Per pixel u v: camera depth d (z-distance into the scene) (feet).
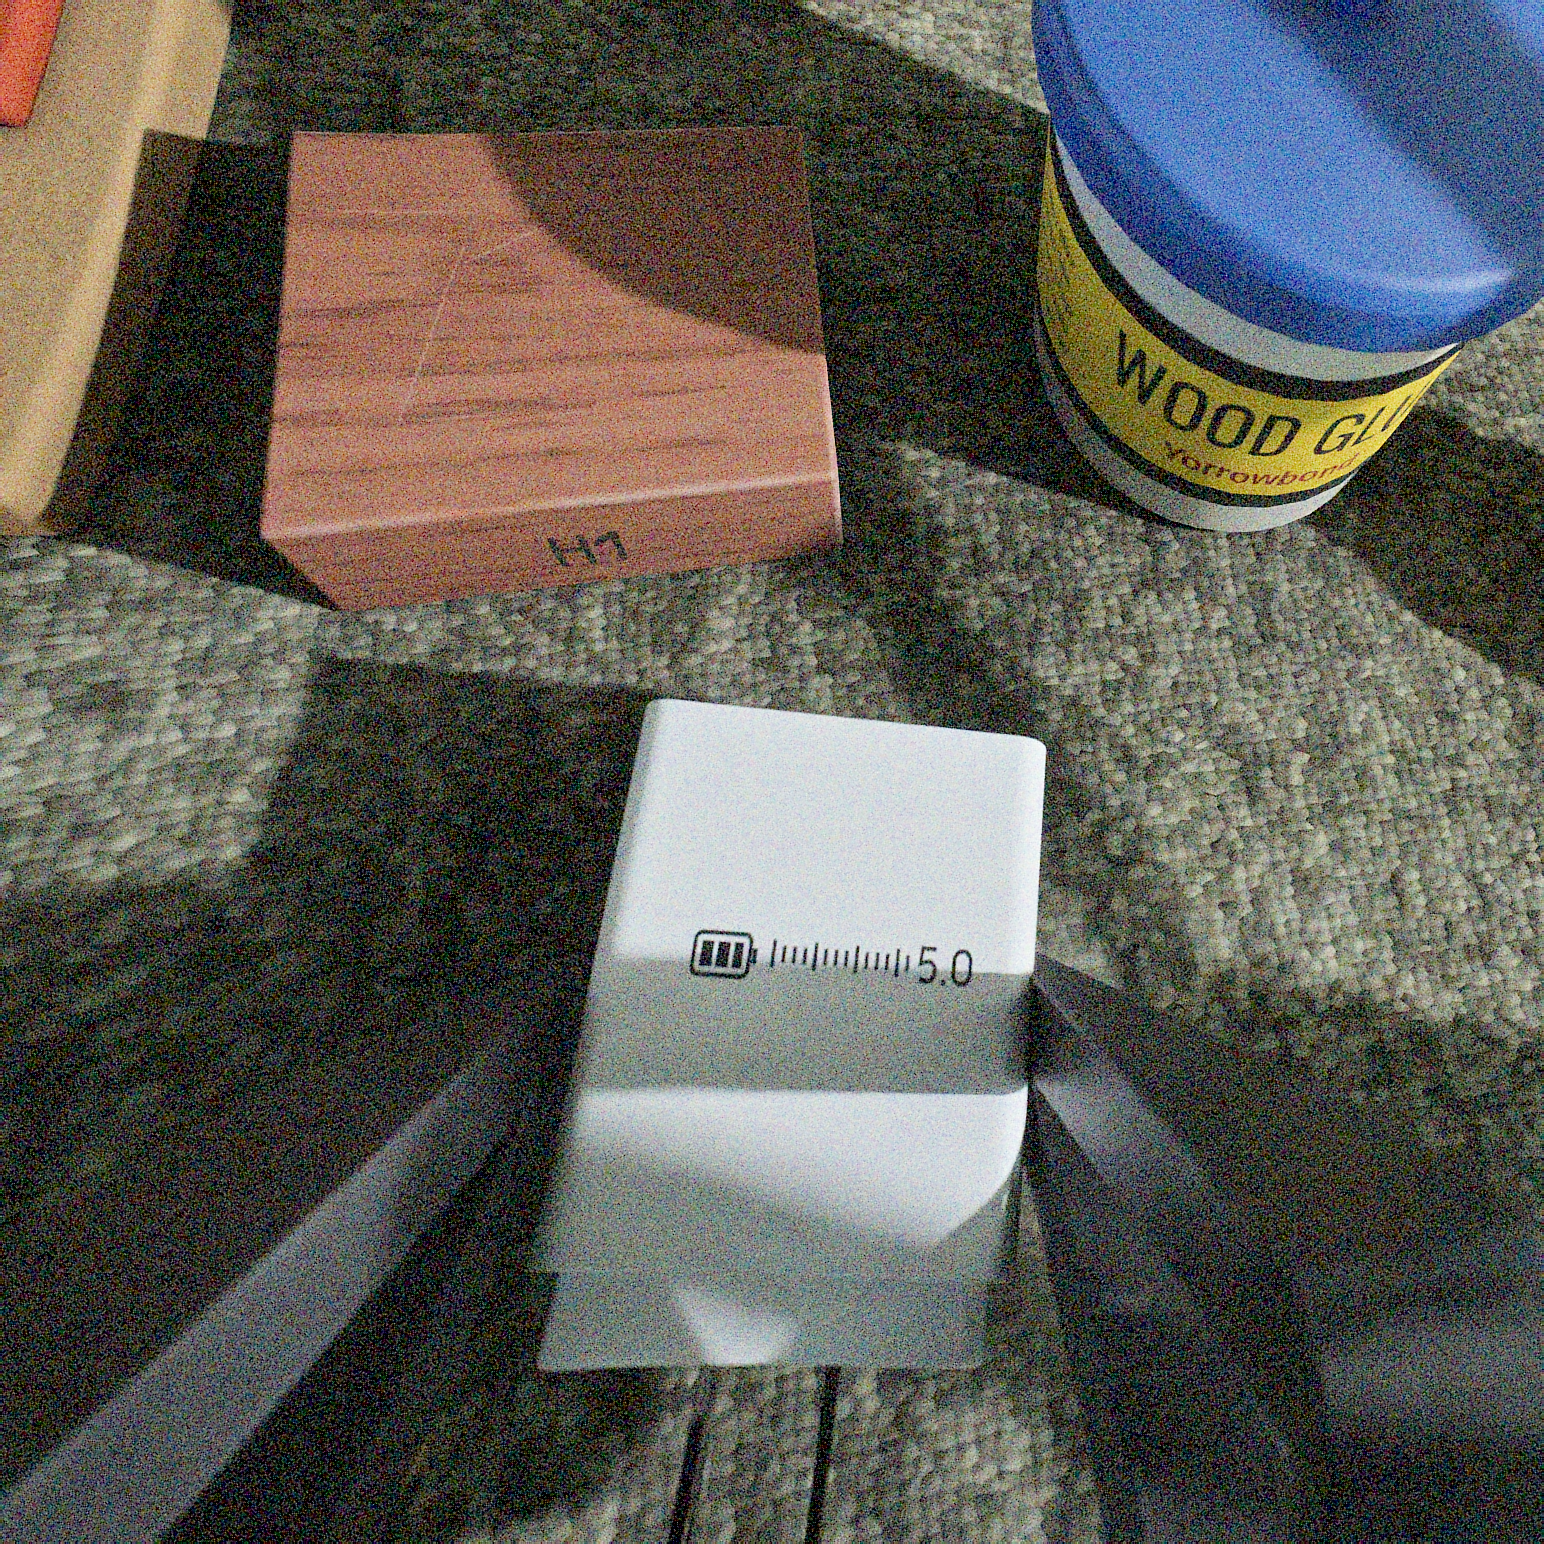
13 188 0.522
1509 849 0.558
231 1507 0.292
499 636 0.514
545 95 0.631
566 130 0.624
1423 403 0.655
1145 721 0.551
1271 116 0.408
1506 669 0.597
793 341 0.515
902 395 0.597
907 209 0.644
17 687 0.479
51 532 0.495
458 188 0.515
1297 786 0.552
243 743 0.480
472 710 0.499
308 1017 0.447
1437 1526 0.217
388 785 0.482
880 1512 0.419
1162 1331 0.342
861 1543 0.415
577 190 0.526
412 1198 0.290
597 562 0.512
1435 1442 0.222
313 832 0.471
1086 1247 0.359
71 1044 0.439
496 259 0.505
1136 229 0.412
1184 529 0.596
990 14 0.713
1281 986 0.514
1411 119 0.420
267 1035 0.444
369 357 0.477
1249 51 0.419
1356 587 0.600
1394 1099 0.504
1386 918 0.534
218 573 0.505
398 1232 0.285
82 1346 0.219
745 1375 0.426
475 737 0.495
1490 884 0.550
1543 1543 0.219
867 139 0.659
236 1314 0.229
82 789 0.468
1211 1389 0.332
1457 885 0.547
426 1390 0.320
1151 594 0.578
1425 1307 0.229
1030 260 0.646
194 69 0.576
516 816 0.486
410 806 0.481
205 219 0.567
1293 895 0.531
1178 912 0.518
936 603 0.556
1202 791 0.542
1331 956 0.523
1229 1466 0.317
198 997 0.446
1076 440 0.588
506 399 0.480
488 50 0.635
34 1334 0.225
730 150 0.549
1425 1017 0.520
